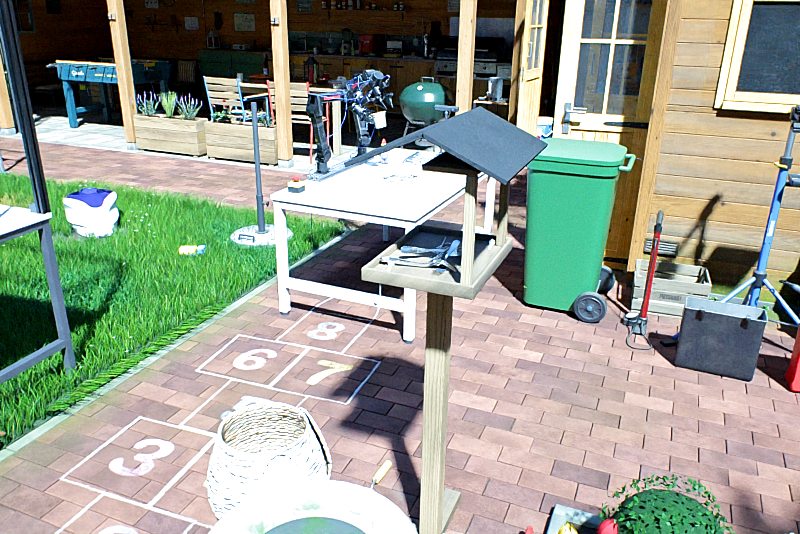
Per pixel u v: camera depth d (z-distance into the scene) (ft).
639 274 13.414
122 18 24.325
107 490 7.925
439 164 5.111
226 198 19.741
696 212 12.895
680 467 8.451
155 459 8.459
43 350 9.598
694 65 12.069
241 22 37.669
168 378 10.274
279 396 9.854
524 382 10.308
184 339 11.466
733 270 12.985
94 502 7.720
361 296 11.516
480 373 10.548
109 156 24.827
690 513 5.966
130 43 41.177
